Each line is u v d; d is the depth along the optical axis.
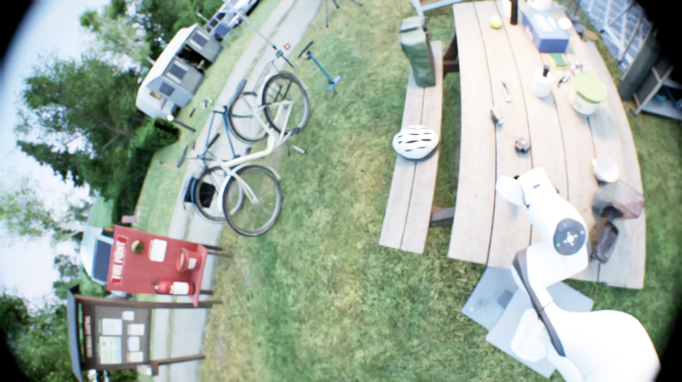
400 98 1.821
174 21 16.789
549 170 0.520
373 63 2.153
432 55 1.142
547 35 0.501
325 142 2.159
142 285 1.681
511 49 0.690
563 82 0.512
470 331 1.038
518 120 0.618
